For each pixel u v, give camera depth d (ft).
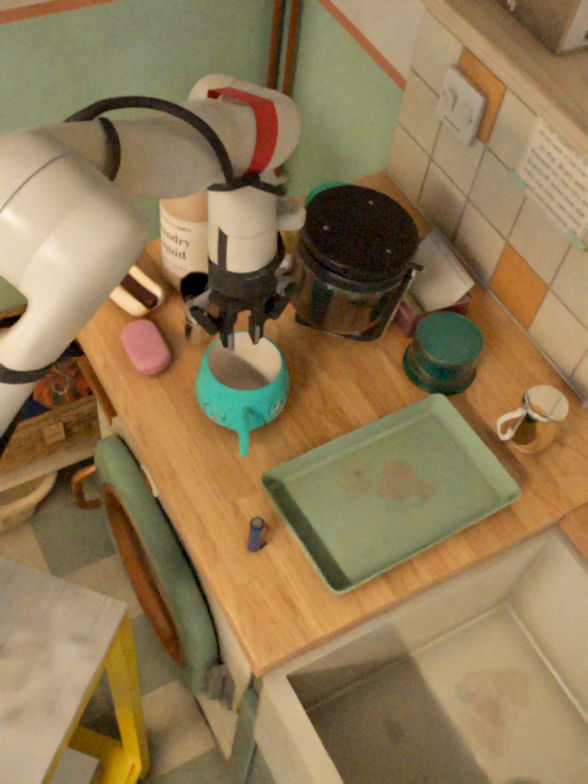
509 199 4.246
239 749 4.977
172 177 2.221
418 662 4.372
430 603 3.804
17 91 5.122
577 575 3.959
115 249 1.759
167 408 4.039
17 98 5.157
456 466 3.992
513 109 4.001
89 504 5.595
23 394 2.015
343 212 3.841
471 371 4.190
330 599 3.585
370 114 5.118
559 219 3.982
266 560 3.656
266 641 3.460
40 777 3.131
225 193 2.831
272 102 2.543
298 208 3.193
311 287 3.863
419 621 3.963
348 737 4.134
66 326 1.859
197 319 3.344
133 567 5.681
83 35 5.053
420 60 4.475
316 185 6.025
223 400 3.738
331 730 4.145
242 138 2.446
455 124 4.340
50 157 1.751
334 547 3.704
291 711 3.439
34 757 3.167
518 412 3.931
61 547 6.750
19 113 5.241
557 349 4.333
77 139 1.942
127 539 5.653
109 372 4.123
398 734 4.164
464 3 3.202
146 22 5.188
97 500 5.635
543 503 3.939
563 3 2.943
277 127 2.561
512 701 4.305
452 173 4.571
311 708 4.190
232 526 3.730
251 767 4.995
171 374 4.150
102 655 3.400
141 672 6.268
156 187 2.223
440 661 4.385
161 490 3.846
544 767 4.141
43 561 6.672
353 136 5.371
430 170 4.733
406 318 4.349
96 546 6.782
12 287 6.309
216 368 3.983
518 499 3.938
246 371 4.073
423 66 4.470
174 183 2.241
